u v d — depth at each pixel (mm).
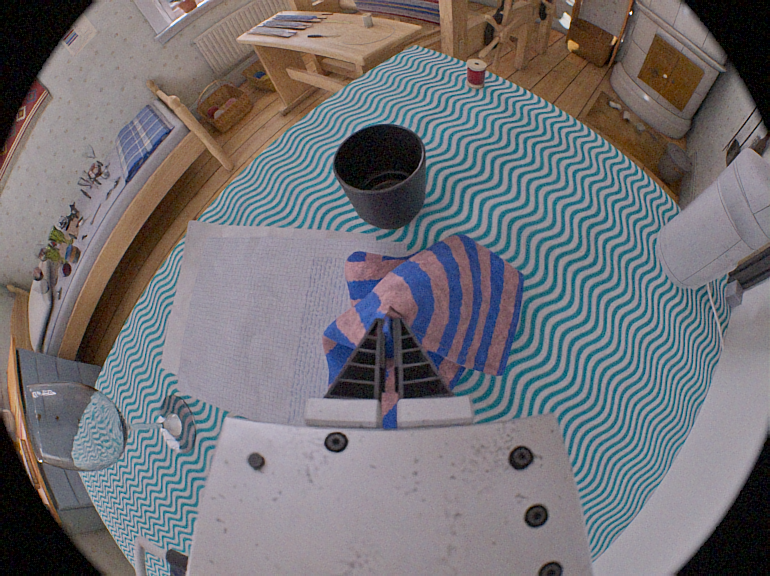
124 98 1078
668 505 141
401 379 120
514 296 278
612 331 256
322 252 329
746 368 137
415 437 86
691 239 198
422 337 175
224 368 304
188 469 274
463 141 349
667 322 243
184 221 1405
